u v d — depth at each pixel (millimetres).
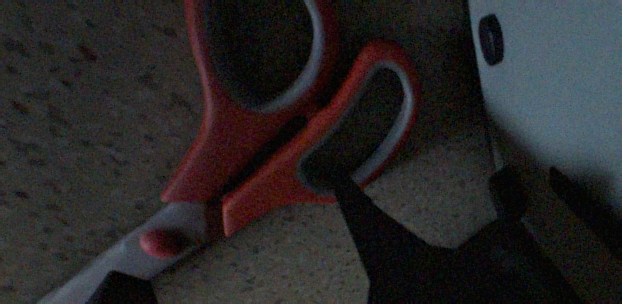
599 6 52
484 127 141
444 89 131
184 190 97
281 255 137
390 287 54
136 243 101
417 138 138
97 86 82
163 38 83
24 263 95
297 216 131
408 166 144
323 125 106
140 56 83
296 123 111
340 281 163
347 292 170
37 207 90
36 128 81
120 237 104
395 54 104
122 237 101
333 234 144
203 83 86
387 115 125
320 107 106
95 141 88
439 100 133
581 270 101
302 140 106
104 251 100
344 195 83
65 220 94
